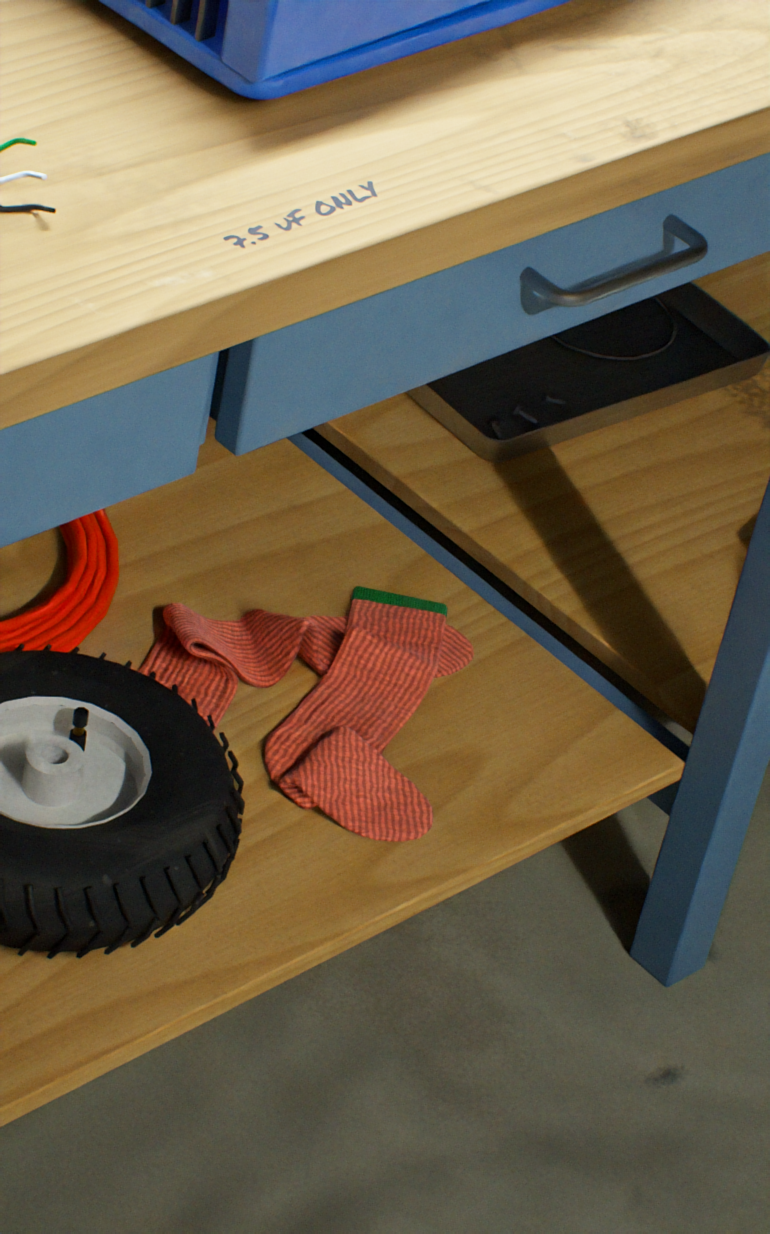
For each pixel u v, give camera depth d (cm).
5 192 173.1
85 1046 222.4
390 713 252.5
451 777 248.9
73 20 187.7
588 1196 247.1
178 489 270.6
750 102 192.7
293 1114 248.7
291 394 189.9
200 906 232.1
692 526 277.8
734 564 274.7
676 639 265.8
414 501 275.9
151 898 225.4
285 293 172.6
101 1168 241.8
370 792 244.8
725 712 249.4
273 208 176.0
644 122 189.0
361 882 238.7
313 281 173.6
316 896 236.8
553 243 198.9
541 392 288.8
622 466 282.8
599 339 296.5
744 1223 247.5
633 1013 262.5
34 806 232.1
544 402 286.6
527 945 266.5
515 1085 254.5
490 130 185.7
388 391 196.1
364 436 280.2
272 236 173.9
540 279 197.7
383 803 244.6
